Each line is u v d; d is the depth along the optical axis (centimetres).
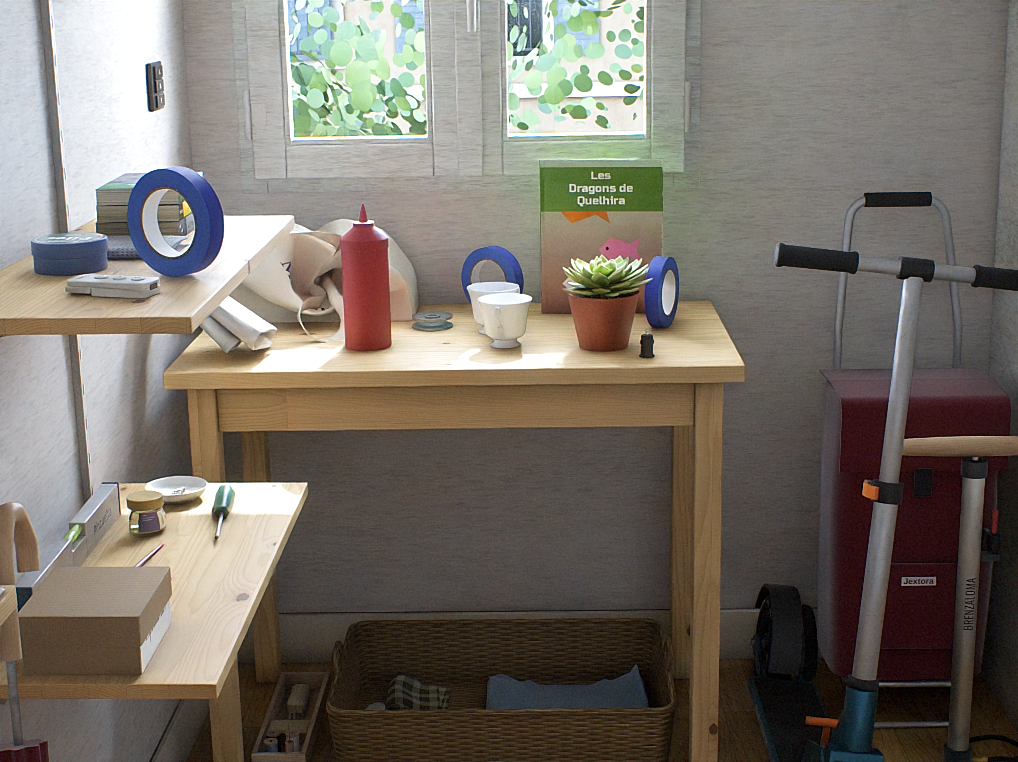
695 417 254.9
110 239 200.2
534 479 312.3
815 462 310.3
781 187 297.2
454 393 255.8
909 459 273.0
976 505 255.6
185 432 289.7
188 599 192.7
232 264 188.5
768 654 294.7
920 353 304.5
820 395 307.0
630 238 285.1
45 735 206.2
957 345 291.4
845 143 295.0
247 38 287.9
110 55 241.9
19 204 198.8
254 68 289.2
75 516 208.4
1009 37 285.6
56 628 170.3
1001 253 292.6
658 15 285.5
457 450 311.2
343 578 318.3
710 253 300.6
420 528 315.3
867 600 230.6
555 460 311.3
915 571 277.6
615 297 262.2
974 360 304.7
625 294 264.1
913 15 289.0
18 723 156.9
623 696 293.9
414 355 260.1
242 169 298.0
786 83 292.5
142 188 180.0
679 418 256.1
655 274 271.2
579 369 250.1
